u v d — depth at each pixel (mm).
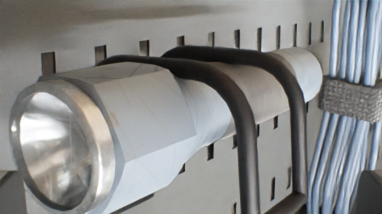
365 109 330
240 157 145
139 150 125
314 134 397
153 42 222
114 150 121
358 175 386
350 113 336
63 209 129
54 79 129
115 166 122
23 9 164
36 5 168
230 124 173
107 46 199
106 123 120
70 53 184
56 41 178
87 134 116
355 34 321
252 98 182
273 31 316
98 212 129
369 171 104
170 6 228
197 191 267
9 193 101
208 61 189
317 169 353
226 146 286
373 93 325
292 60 219
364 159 381
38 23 170
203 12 250
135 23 211
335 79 342
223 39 269
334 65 340
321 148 352
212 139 170
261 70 193
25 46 167
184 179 255
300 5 345
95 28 193
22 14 164
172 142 135
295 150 174
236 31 438
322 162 350
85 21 188
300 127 173
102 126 119
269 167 336
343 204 345
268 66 174
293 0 335
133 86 131
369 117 330
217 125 166
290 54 225
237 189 303
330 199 350
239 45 284
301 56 228
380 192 96
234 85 144
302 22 351
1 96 162
